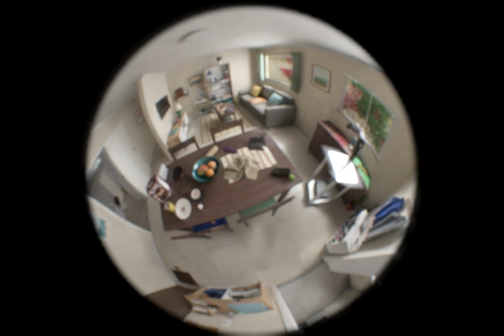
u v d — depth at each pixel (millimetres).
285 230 1331
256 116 2570
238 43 752
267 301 244
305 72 1143
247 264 1064
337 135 1218
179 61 676
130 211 1160
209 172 893
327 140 1361
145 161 1832
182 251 1076
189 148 2265
